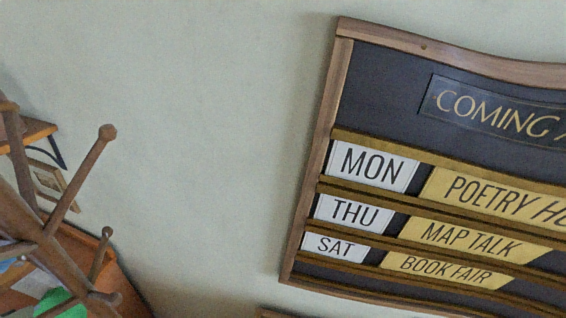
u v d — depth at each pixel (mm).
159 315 1503
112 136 305
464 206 420
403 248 514
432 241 490
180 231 757
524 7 260
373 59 336
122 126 563
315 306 829
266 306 924
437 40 286
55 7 420
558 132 309
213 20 373
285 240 645
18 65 539
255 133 481
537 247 427
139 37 418
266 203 583
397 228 506
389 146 390
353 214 502
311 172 466
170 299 1213
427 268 544
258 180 548
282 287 798
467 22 281
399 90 351
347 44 324
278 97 427
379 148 397
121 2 384
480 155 365
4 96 531
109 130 300
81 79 512
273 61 392
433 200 432
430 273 552
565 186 346
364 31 307
